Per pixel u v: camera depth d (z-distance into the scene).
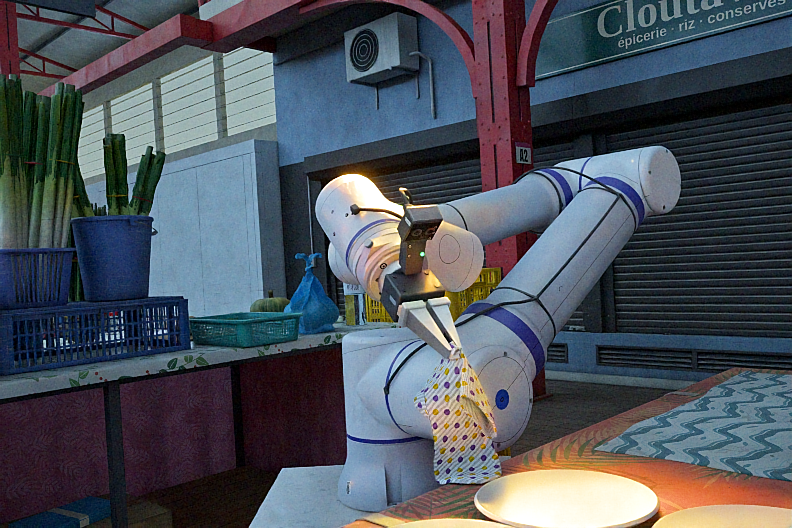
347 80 7.732
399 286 0.872
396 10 7.668
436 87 7.332
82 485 3.176
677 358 5.758
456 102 7.160
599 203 1.308
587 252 1.242
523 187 1.407
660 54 5.697
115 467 2.022
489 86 5.603
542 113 6.247
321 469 1.428
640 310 6.007
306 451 3.386
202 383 3.602
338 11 8.308
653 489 0.731
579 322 6.411
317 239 8.775
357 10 8.087
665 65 5.673
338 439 3.218
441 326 0.848
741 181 5.404
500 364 1.051
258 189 9.010
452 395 0.799
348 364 1.210
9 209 2.021
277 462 3.531
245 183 9.162
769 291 5.300
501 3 5.486
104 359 2.130
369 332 1.261
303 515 1.170
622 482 0.716
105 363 2.082
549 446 0.916
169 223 10.572
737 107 5.393
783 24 5.071
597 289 6.181
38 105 2.241
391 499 1.175
